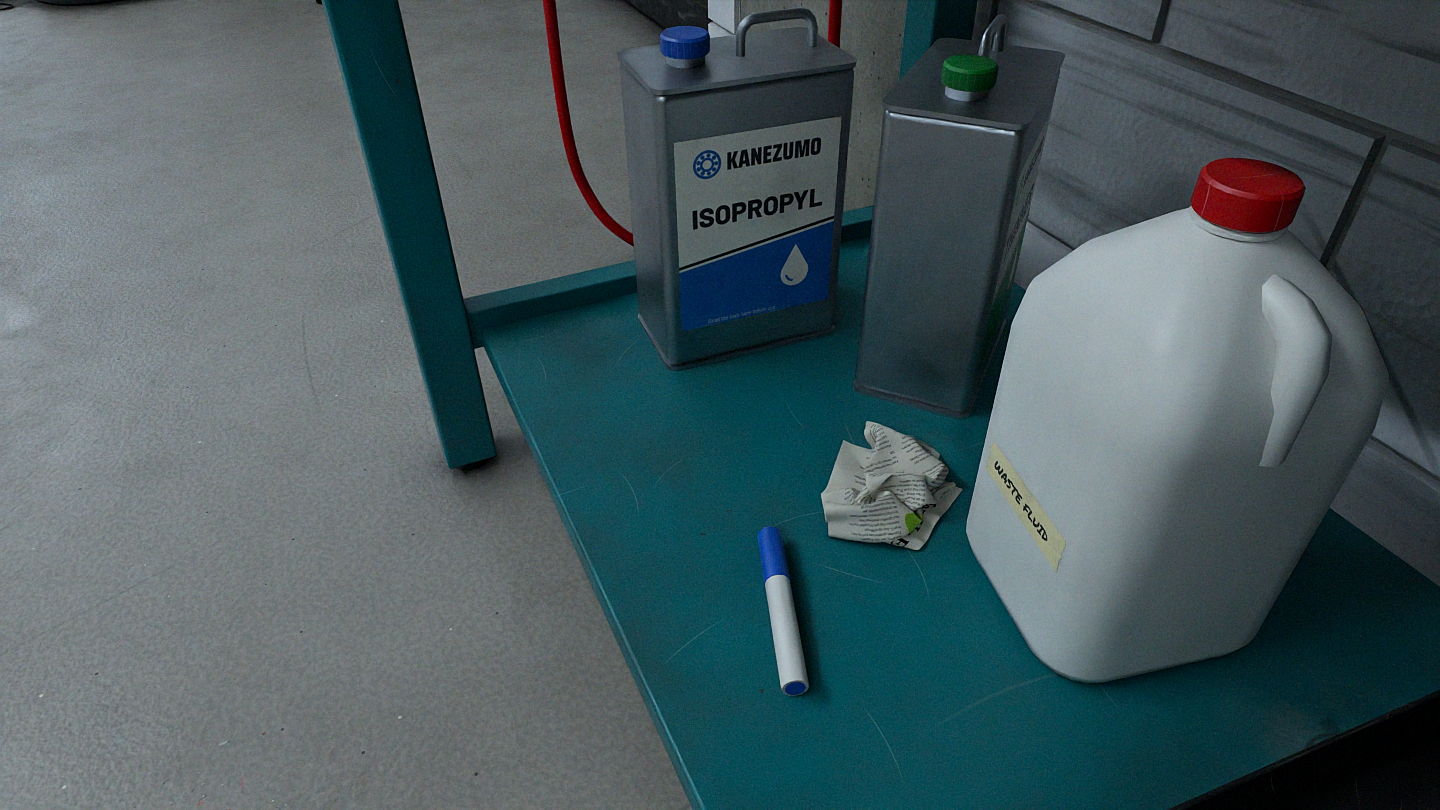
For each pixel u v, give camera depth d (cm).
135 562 83.7
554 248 130.2
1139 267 44.8
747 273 76.4
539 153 156.7
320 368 107.5
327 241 132.1
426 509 88.9
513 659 75.2
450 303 81.0
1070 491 48.2
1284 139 65.6
